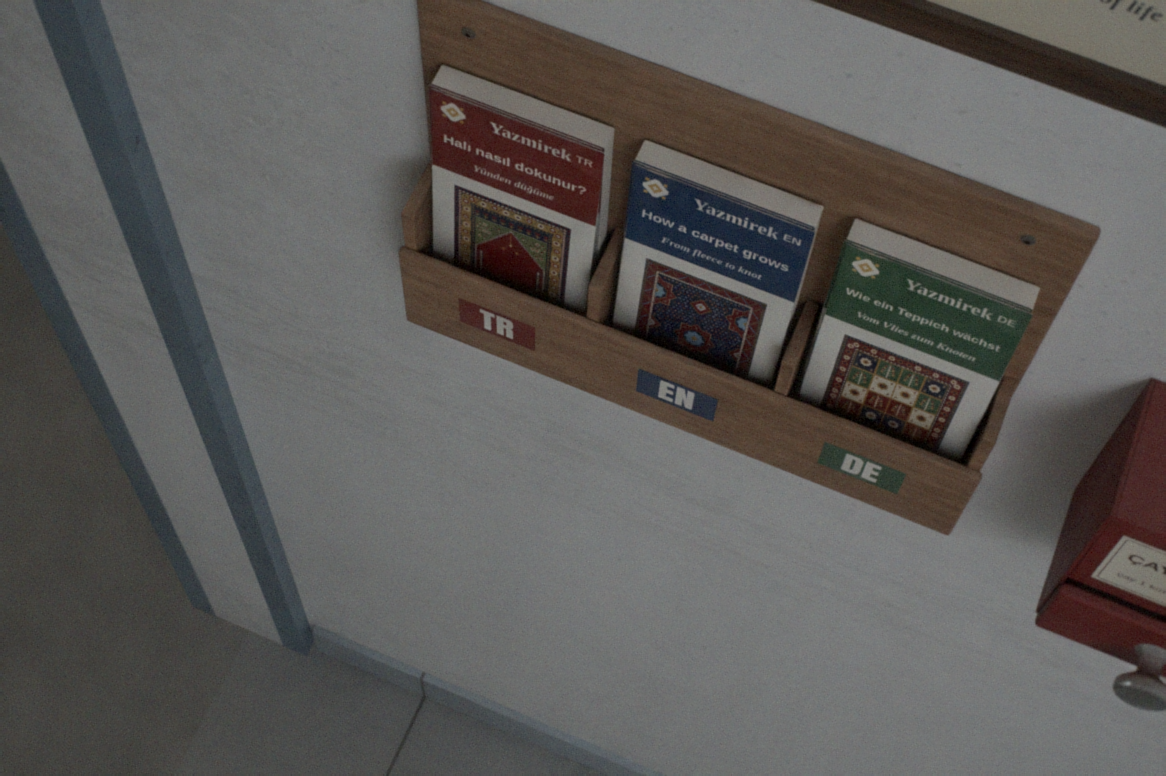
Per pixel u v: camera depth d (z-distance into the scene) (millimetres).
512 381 1270
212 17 1018
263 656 2108
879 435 1001
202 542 1880
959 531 1183
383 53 977
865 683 1493
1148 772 1406
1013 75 784
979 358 931
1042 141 814
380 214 1138
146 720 2070
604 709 1869
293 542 1817
